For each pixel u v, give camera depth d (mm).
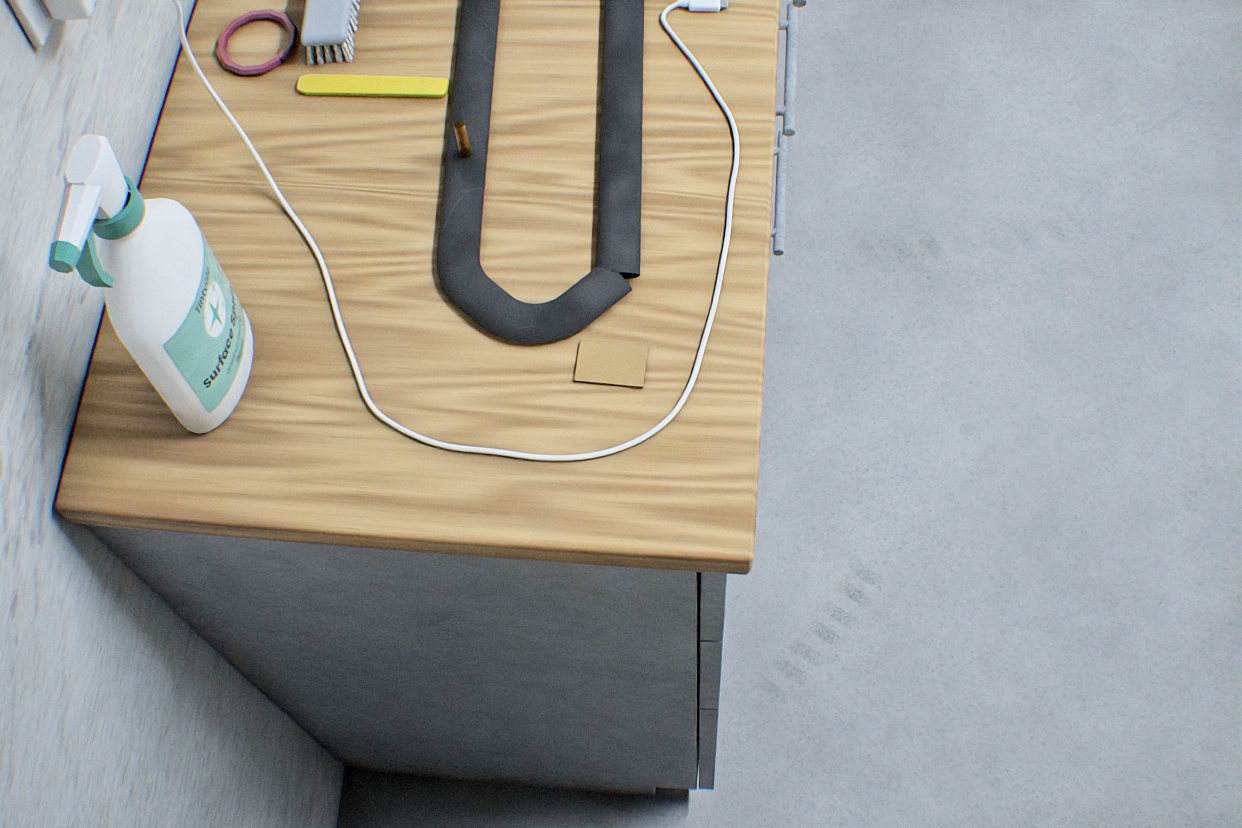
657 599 1009
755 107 1042
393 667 1251
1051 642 1778
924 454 1895
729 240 994
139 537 991
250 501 922
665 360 956
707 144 1029
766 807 1703
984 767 1713
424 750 1580
